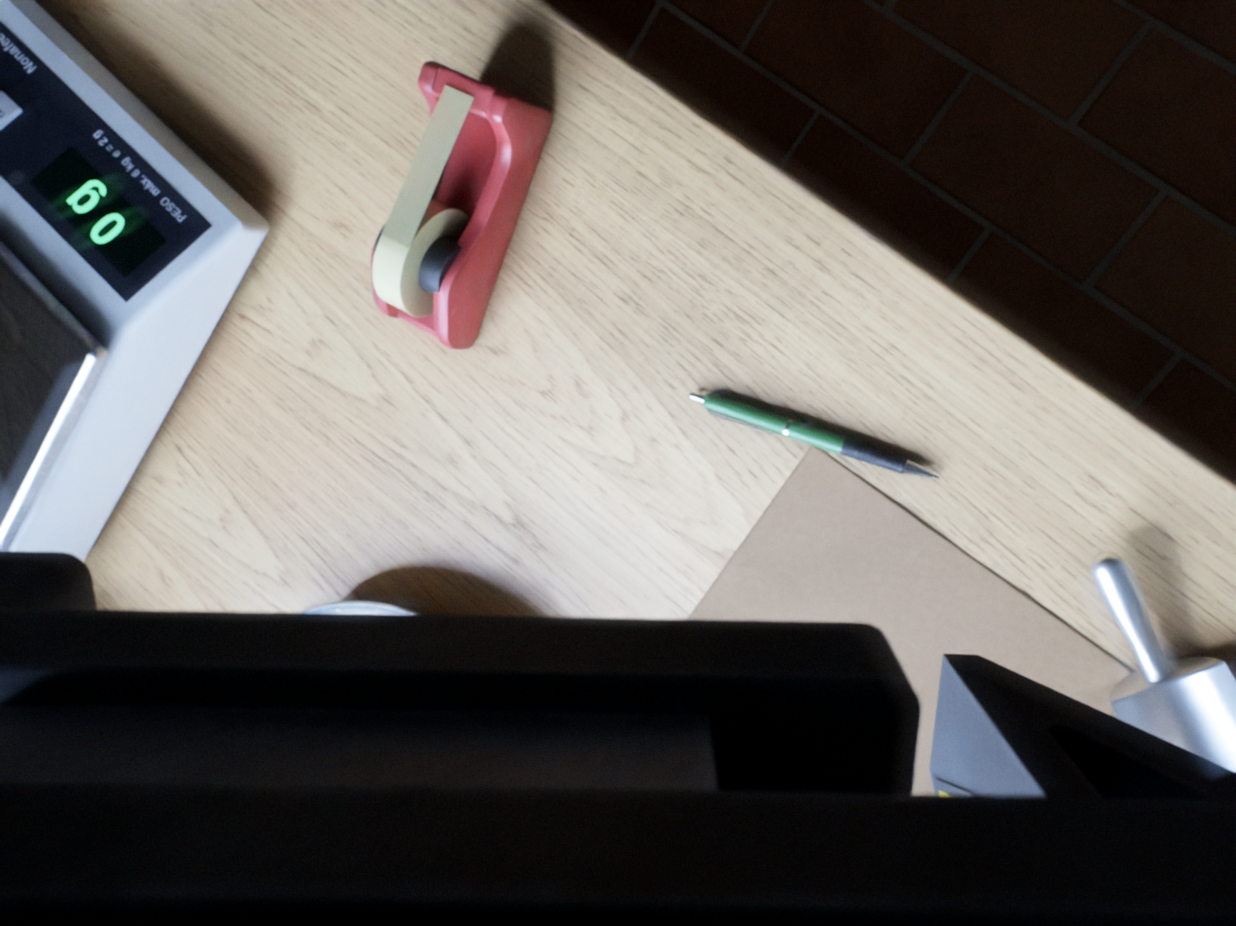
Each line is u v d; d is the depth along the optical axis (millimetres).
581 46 523
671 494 544
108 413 608
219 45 612
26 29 616
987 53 1219
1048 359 461
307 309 619
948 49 1237
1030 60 1203
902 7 1247
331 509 637
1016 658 487
